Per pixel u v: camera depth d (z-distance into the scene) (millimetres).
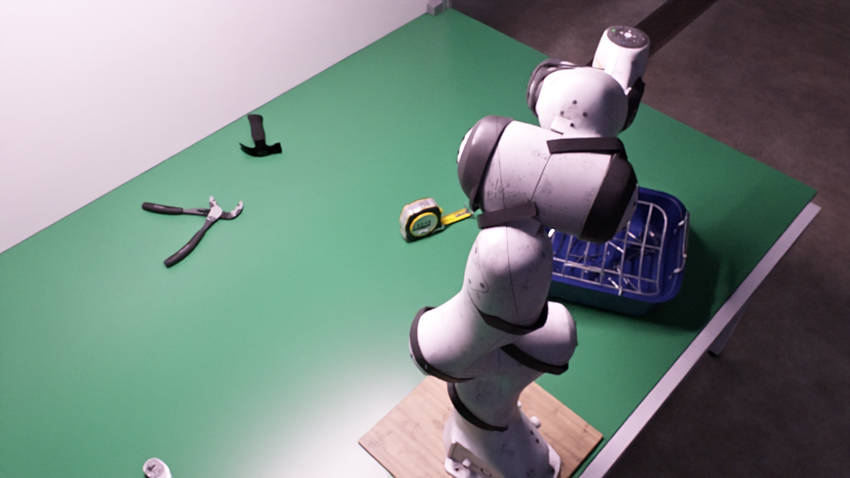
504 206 845
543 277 853
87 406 1400
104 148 1719
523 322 922
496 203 847
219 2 1741
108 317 1541
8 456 1332
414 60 2168
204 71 1817
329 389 1424
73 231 1707
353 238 1690
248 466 1318
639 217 1693
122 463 1322
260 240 1687
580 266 1439
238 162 1867
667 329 1517
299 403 1404
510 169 822
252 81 1952
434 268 1629
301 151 1895
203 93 1851
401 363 1463
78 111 1618
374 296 1577
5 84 1466
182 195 1786
